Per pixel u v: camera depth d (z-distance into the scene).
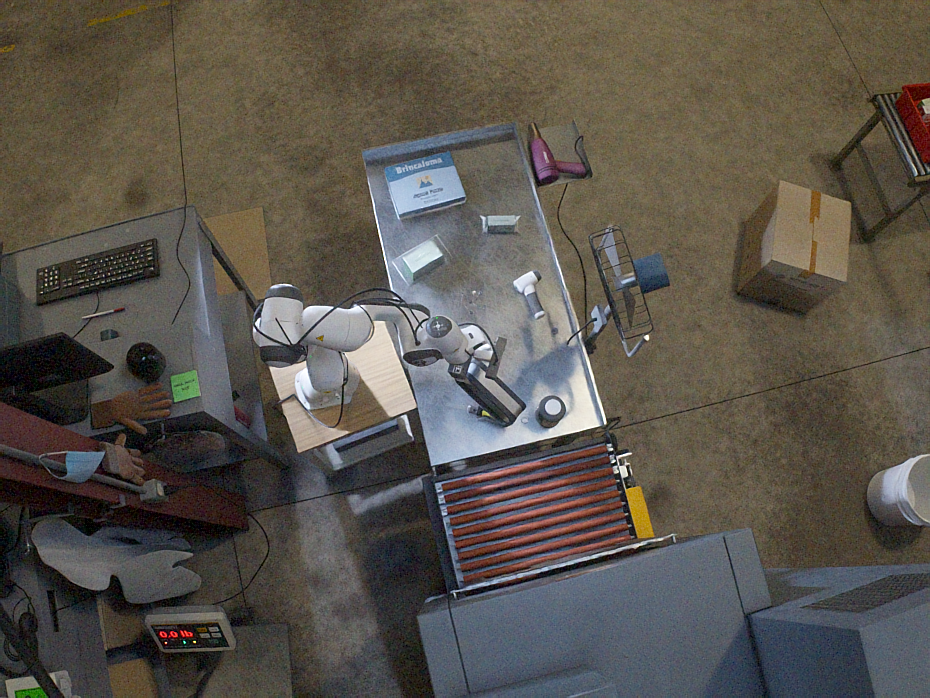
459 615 1.656
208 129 3.620
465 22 3.835
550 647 1.641
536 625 1.654
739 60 3.828
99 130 3.614
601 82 3.750
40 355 1.638
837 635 1.246
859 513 3.177
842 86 3.814
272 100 3.672
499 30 3.825
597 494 2.392
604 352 3.351
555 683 1.488
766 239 3.167
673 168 3.621
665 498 3.180
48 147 3.584
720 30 3.882
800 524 3.160
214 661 2.844
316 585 3.046
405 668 2.965
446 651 1.634
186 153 3.580
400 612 3.026
